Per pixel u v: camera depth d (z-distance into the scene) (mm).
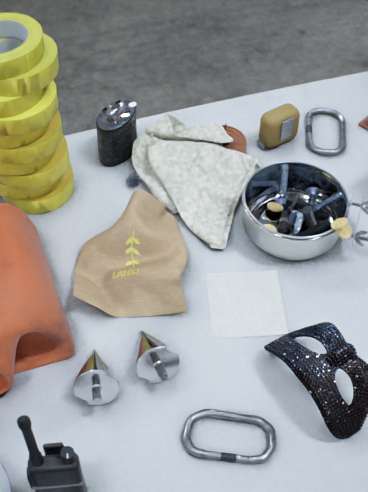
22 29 1075
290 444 1008
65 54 2995
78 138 1360
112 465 984
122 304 1137
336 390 994
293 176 1261
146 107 2802
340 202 1221
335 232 1175
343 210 1206
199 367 1079
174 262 1139
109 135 1263
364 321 1131
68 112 2780
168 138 1291
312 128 1388
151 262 1168
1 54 1027
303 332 1064
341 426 995
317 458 995
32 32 1059
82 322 1121
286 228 1209
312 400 1049
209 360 1086
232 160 1280
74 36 3070
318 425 1025
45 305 1036
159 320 1126
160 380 1058
